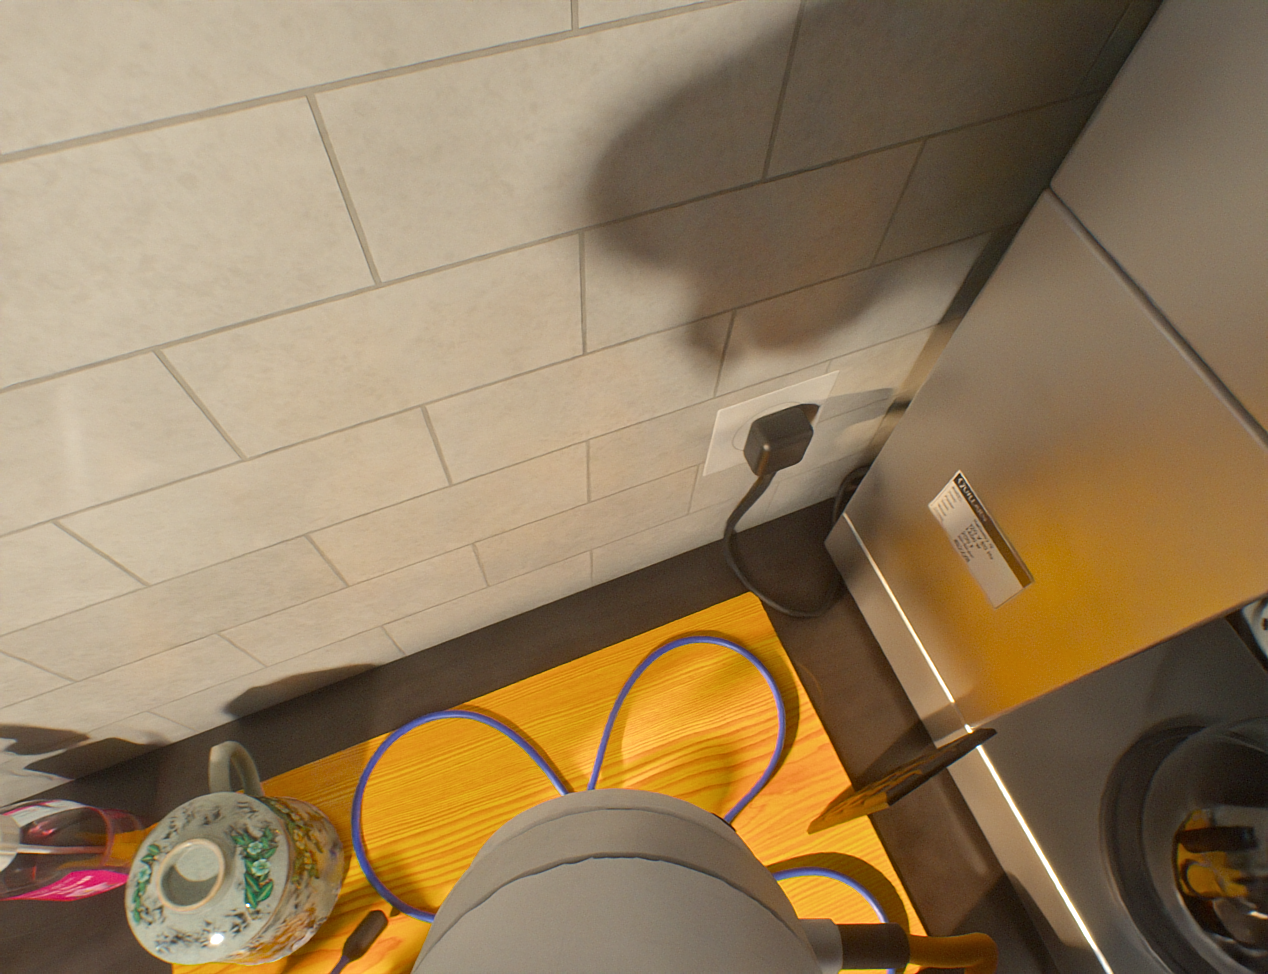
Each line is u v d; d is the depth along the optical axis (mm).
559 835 139
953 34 278
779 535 649
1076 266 310
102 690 448
